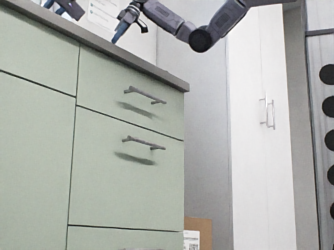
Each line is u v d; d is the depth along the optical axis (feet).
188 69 7.698
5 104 3.238
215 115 7.166
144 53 7.937
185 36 6.013
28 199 3.276
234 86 7.263
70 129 3.707
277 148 8.345
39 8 3.542
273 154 8.151
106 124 4.065
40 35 3.596
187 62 7.745
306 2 4.155
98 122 3.985
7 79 3.283
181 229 4.762
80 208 3.667
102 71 4.126
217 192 6.836
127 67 4.429
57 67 3.692
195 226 5.928
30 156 3.347
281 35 9.437
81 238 3.628
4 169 3.153
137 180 4.299
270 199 7.757
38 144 3.422
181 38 6.049
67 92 3.740
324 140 3.746
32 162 3.353
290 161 8.787
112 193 3.996
